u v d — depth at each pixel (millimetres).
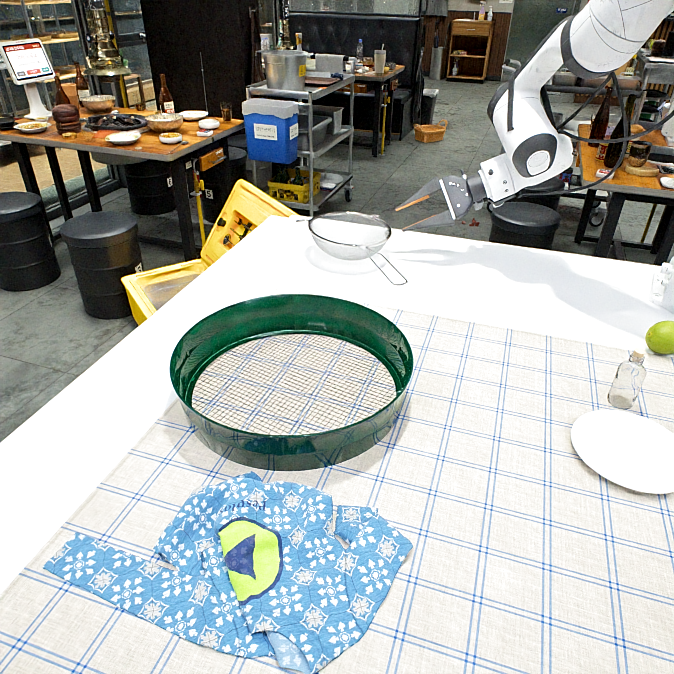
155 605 572
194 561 615
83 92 3393
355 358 952
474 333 1026
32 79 3043
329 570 606
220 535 610
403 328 1036
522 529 662
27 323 2653
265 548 614
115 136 2761
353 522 661
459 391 881
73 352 2459
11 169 4678
